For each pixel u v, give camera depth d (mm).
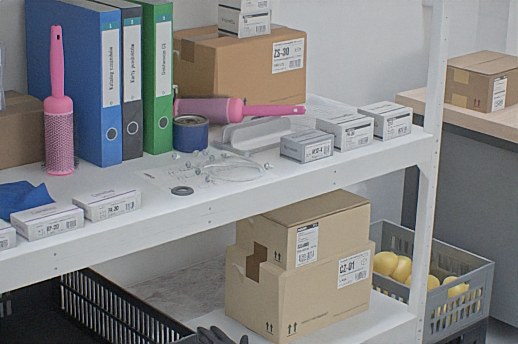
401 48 3204
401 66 3226
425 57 3297
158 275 2759
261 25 2509
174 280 2700
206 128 2232
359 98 3129
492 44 3415
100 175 2082
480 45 3451
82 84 2114
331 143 2229
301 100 2614
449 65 2898
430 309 2661
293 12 2849
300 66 2579
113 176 2079
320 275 2419
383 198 3334
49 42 2177
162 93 2178
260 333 2436
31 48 2237
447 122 2894
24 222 1757
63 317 2469
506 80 2880
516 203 2878
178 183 2052
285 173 2127
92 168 2120
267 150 2263
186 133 2211
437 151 2435
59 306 2473
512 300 2952
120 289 2245
